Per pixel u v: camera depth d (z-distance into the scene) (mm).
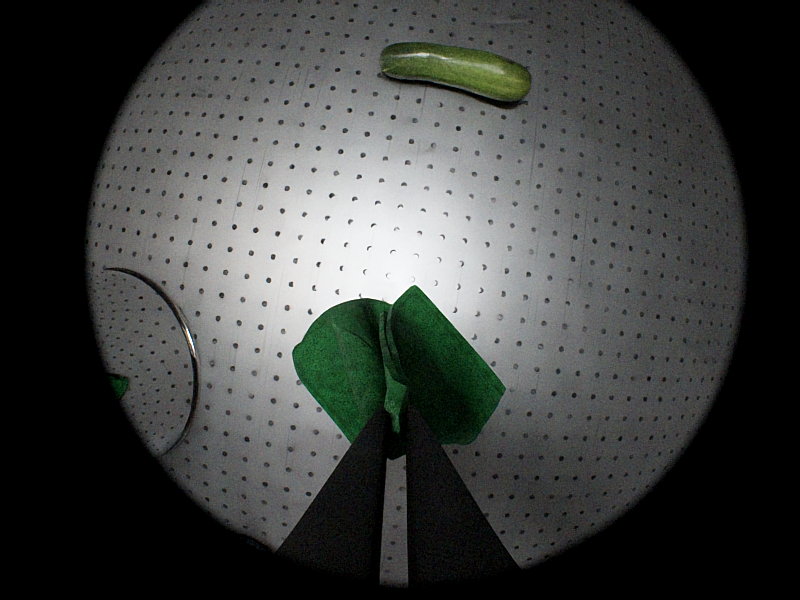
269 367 294
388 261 308
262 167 309
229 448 284
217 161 307
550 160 326
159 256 296
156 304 267
